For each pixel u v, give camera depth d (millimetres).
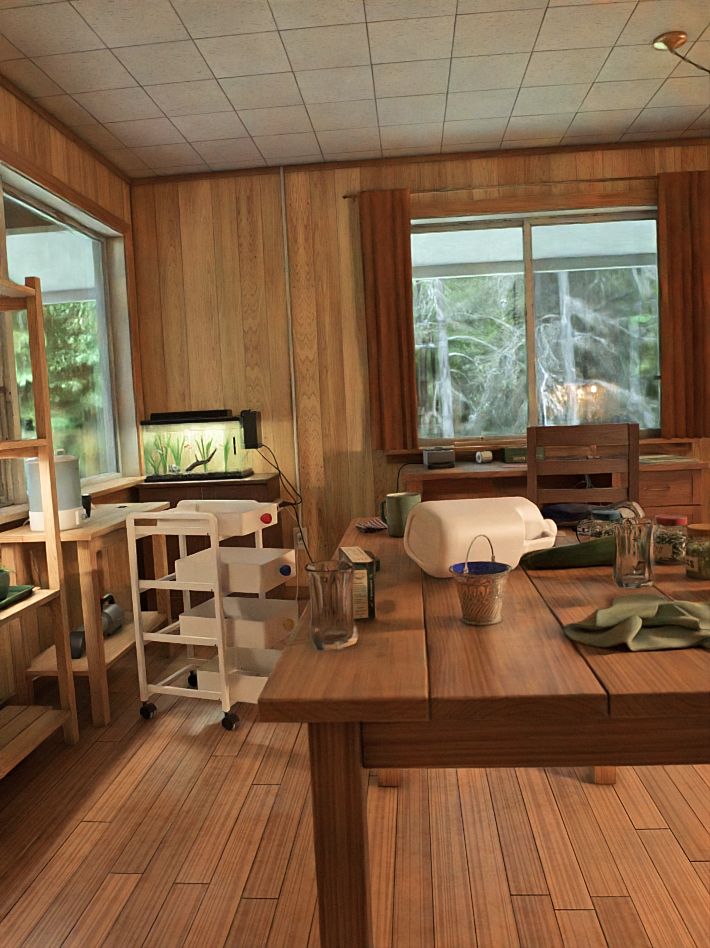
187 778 2035
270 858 1645
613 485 3156
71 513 2402
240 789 1963
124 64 2567
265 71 2686
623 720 793
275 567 2365
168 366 3908
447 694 743
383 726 816
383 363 3714
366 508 3889
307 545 3903
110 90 2768
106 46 2435
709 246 3530
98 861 1656
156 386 3924
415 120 3225
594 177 3635
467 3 2276
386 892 1509
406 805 1845
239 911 1468
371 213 3669
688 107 3177
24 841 1745
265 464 3913
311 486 3903
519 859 1597
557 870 1550
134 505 3012
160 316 3887
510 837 1682
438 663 834
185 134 3256
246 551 2588
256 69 2666
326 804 811
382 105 3045
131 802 1915
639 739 793
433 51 2590
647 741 793
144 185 3829
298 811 1840
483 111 3155
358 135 3377
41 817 1853
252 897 1510
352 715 747
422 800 1866
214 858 1653
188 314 3873
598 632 903
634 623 877
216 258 3833
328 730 803
